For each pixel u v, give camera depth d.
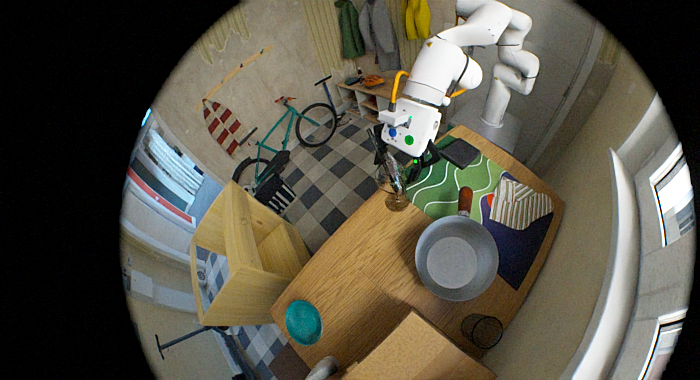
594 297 0.168
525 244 0.432
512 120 0.685
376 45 0.952
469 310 0.392
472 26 0.161
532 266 0.415
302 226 1.405
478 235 0.414
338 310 0.402
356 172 1.547
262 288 0.670
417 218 0.468
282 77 0.956
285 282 0.793
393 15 0.635
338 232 0.465
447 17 0.515
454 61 0.193
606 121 0.270
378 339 0.379
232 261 0.482
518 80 0.387
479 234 0.410
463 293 0.386
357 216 0.477
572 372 0.101
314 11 0.452
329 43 0.964
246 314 0.692
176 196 1.249
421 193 0.489
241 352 1.017
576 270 0.262
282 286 0.798
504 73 0.400
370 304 0.406
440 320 0.389
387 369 0.256
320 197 1.486
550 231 0.442
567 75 0.400
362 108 1.662
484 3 0.100
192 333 0.520
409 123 0.283
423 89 0.232
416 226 0.462
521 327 0.330
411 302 0.405
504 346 0.331
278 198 1.316
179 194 1.319
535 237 0.437
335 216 1.417
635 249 0.130
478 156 0.528
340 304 0.407
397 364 0.259
